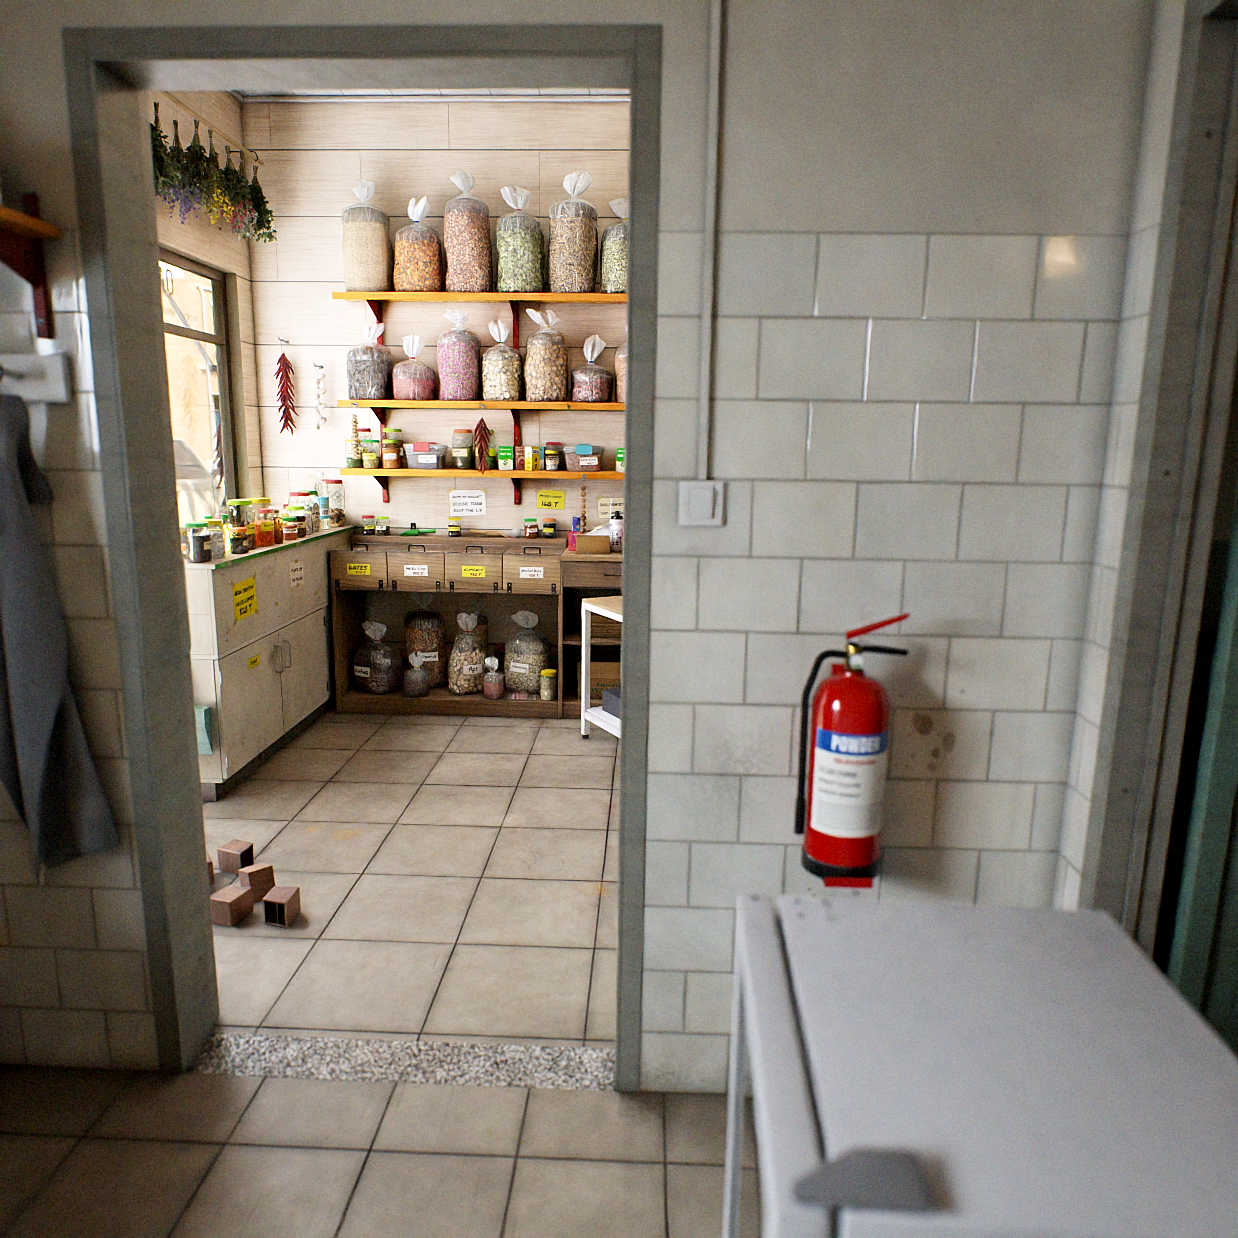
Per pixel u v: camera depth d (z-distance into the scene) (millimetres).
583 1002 2299
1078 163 1591
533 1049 2117
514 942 2572
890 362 1668
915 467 1703
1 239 1587
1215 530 1705
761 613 1768
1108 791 1646
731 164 1613
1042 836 1836
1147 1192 679
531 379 4582
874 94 1582
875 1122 749
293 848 3143
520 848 3170
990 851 1846
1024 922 1070
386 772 3878
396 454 4671
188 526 3355
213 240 4319
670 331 1673
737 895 1885
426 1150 1808
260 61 1615
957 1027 874
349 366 4617
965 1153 716
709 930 1903
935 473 1704
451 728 4487
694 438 1708
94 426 1747
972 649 1766
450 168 4594
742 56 1578
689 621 1777
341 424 4864
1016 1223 651
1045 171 1595
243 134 4599
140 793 1889
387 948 2531
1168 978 1745
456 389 4587
